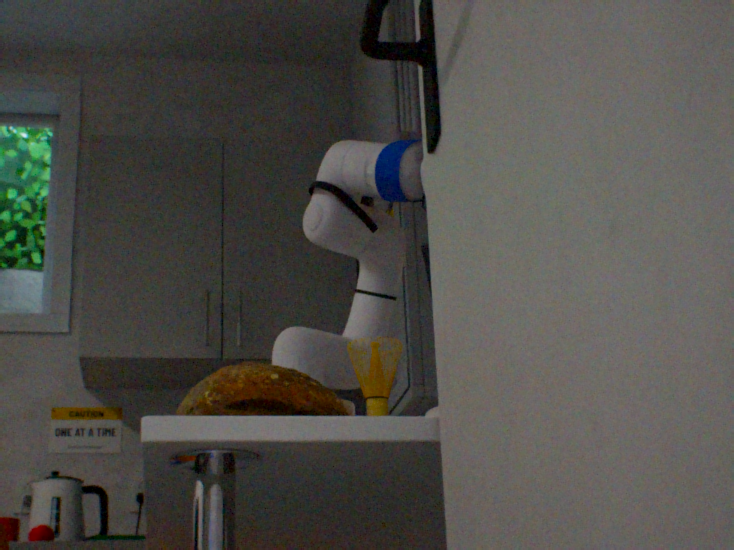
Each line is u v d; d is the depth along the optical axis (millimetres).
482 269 849
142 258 3478
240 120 4060
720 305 455
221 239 3540
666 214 510
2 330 3656
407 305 2638
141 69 4066
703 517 469
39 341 3675
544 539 687
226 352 3419
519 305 748
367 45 1029
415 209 2722
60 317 3700
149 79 4058
